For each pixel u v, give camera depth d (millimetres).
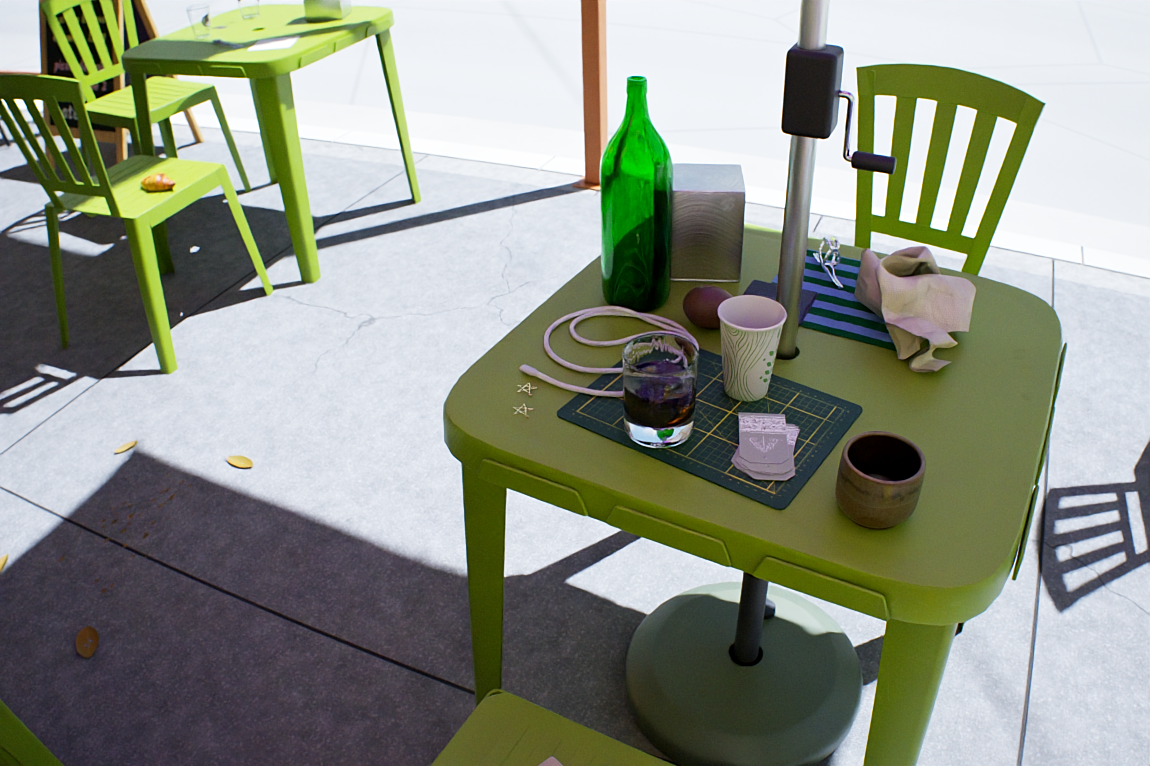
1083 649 1650
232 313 2733
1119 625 1692
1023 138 1770
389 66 3043
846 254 1449
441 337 2598
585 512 1030
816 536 938
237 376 2454
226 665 1659
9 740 1040
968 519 950
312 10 2843
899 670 983
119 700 1580
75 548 1905
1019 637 1685
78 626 1722
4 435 2241
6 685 1590
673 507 978
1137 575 1798
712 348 1228
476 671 1388
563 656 1687
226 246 3114
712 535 962
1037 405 1113
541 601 1799
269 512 2010
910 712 1005
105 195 2254
